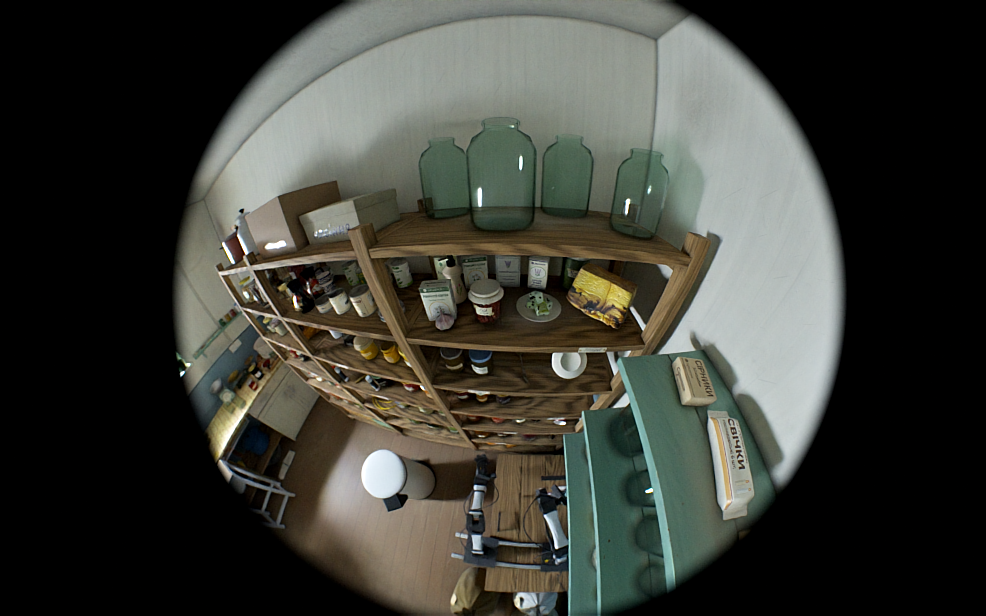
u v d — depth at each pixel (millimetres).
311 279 650
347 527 711
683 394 261
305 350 726
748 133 152
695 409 244
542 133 532
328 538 547
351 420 1629
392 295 470
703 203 338
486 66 393
